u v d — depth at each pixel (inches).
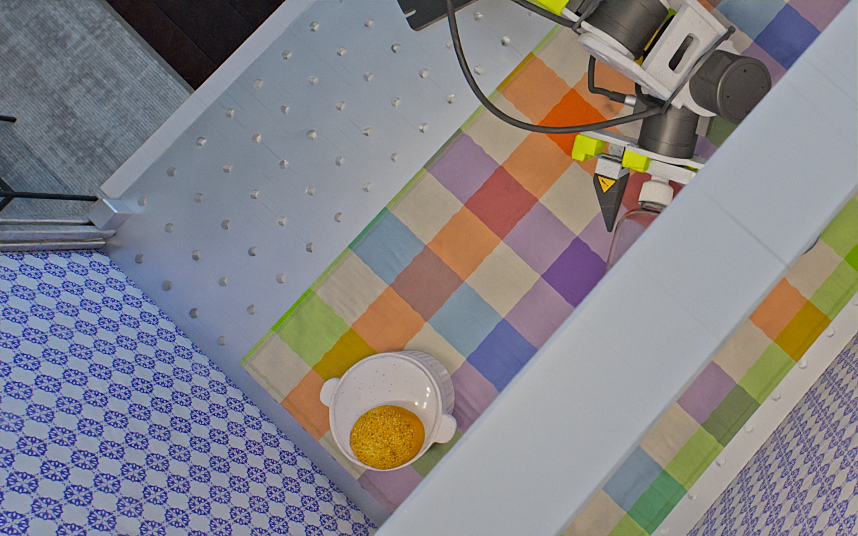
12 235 31.24
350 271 36.25
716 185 7.84
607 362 7.60
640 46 24.34
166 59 70.73
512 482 7.45
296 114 37.34
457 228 36.50
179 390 32.46
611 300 7.69
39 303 30.60
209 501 28.68
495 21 37.94
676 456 35.02
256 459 32.47
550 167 36.86
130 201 36.79
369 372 33.02
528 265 36.25
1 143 69.55
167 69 70.47
